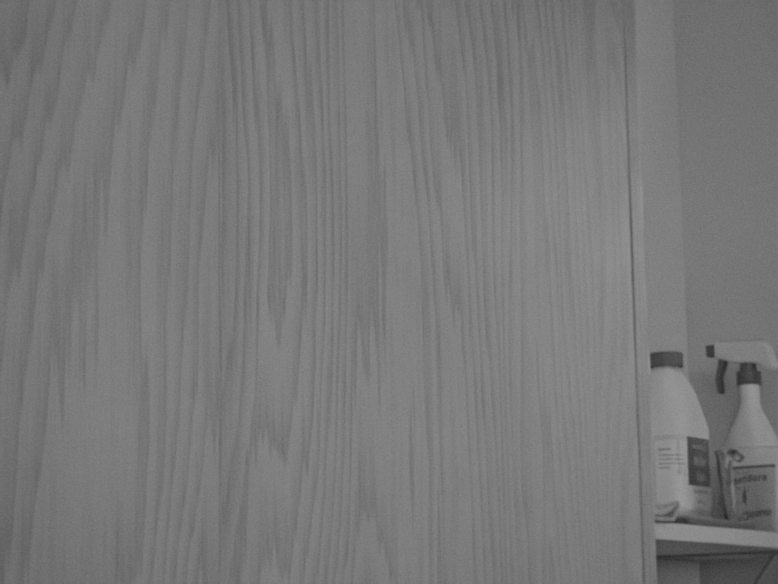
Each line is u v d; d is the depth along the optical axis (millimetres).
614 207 1329
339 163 1068
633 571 1295
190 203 928
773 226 2776
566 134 1284
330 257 1051
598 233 1306
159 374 898
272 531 985
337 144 1068
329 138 1063
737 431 2657
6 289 830
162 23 927
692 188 2855
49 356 845
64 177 864
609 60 1346
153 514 885
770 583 2710
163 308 905
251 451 978
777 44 2810
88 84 883
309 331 1029
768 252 2776
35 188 850
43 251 849
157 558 883
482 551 1145
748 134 2817
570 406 1249
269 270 1006
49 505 835
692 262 2839
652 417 2562
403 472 1086
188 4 943
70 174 868
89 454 857
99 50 891
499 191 1205
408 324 1106
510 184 1217
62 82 870
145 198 904
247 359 983
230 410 968
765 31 2823
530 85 1252
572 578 1228
